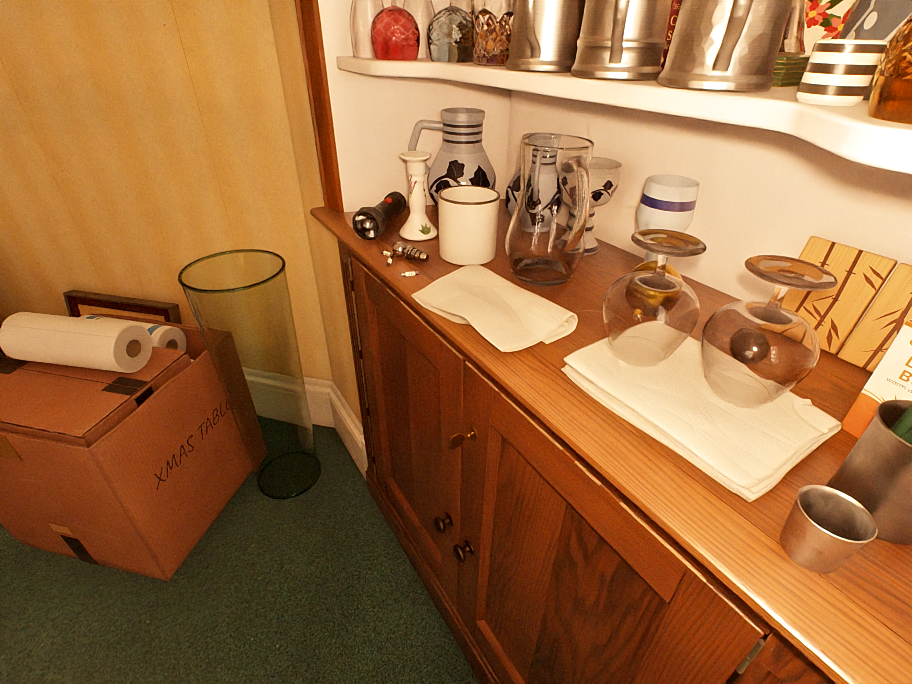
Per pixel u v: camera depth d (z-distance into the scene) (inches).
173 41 41.15
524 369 20.05
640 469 15.53
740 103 13.91
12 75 46.20
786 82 16.71
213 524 50.54
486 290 24.83
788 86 16.91
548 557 24.21
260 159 45.41
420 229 31.92
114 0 40.35
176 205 50.33
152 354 44.46
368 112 33.72
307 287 52.52
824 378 19.88
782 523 13.89
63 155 49.96
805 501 13.12
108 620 42.20
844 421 17.17
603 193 27.97
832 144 10.79
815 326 21.63
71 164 50.36
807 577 12.51
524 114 35.68
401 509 45.41
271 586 45.03
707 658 15.87
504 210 38.00
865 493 13.38
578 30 20.57
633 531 17.24
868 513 12.18
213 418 48.31
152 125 45.90
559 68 20.81
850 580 12.46
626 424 17.32
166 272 55.75
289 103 40.88
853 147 10.08
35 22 42.85
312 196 43.19
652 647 18.25
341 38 30.86
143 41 41.71
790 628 11.53
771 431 16.21
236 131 44.39
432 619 42.75
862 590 12.24
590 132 30.99
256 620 42.42
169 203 50.38
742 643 14.40
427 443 34.90
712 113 14.66
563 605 24.36
